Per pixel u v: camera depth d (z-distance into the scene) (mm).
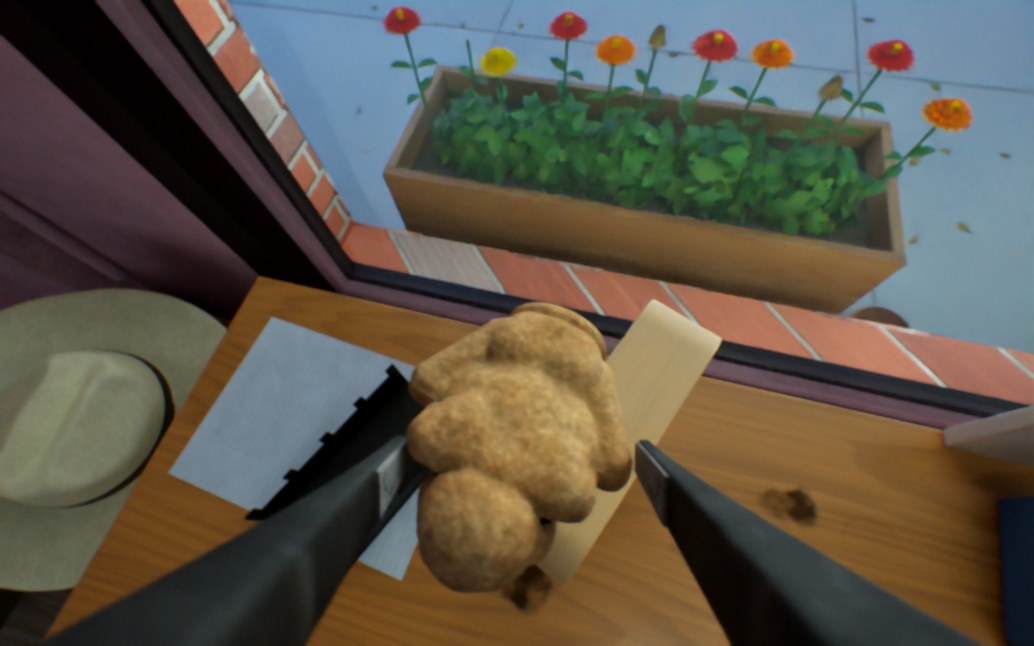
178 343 665
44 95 460
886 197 822
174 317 674
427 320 554
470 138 872
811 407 482
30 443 491
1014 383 767
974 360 788
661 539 436
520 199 871
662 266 941
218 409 518
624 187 891
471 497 122
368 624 419
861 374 715
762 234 798
